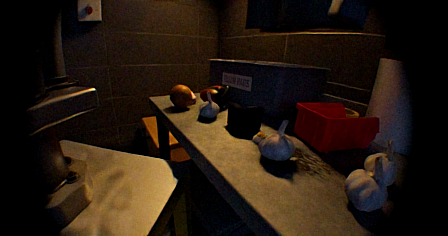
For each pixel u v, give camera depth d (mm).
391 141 217
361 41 536
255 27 721
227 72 633
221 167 273
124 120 1117
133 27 962
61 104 224
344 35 582
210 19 1196
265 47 920
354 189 188
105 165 372
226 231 466
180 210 415
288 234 168
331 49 635
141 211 267
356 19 106
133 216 257
